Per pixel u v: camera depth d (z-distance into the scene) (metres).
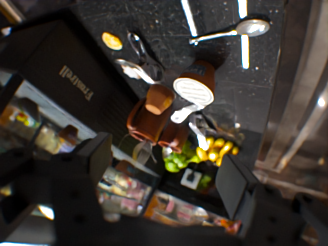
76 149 0.089
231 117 0.484
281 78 1.124
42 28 0.396
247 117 0.448
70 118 0.490
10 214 0.054
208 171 0.989
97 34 0.406
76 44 0.423
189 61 0.364
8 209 0.055
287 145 1.837
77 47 0.428
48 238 0.593
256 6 0.205
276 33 0.224
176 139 0.616
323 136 1.394
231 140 0.616
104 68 0.545
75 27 0.413
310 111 1.234
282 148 1.947
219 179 0.114
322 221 0.053
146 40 0.361
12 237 0.449
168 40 0.336
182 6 0.256
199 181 0.979
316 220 0.055
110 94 0.567
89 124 0.523
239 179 0.088
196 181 0.975
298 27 0.771
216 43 0.293
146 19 0.309
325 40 0.739
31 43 0.371
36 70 0.354
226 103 0.438
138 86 0.562
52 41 0.367
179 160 0.727
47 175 0.063
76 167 0.065
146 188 1.202
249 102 0.392
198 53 0.333
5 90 0.305
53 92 0.404
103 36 0.397
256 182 0.082
